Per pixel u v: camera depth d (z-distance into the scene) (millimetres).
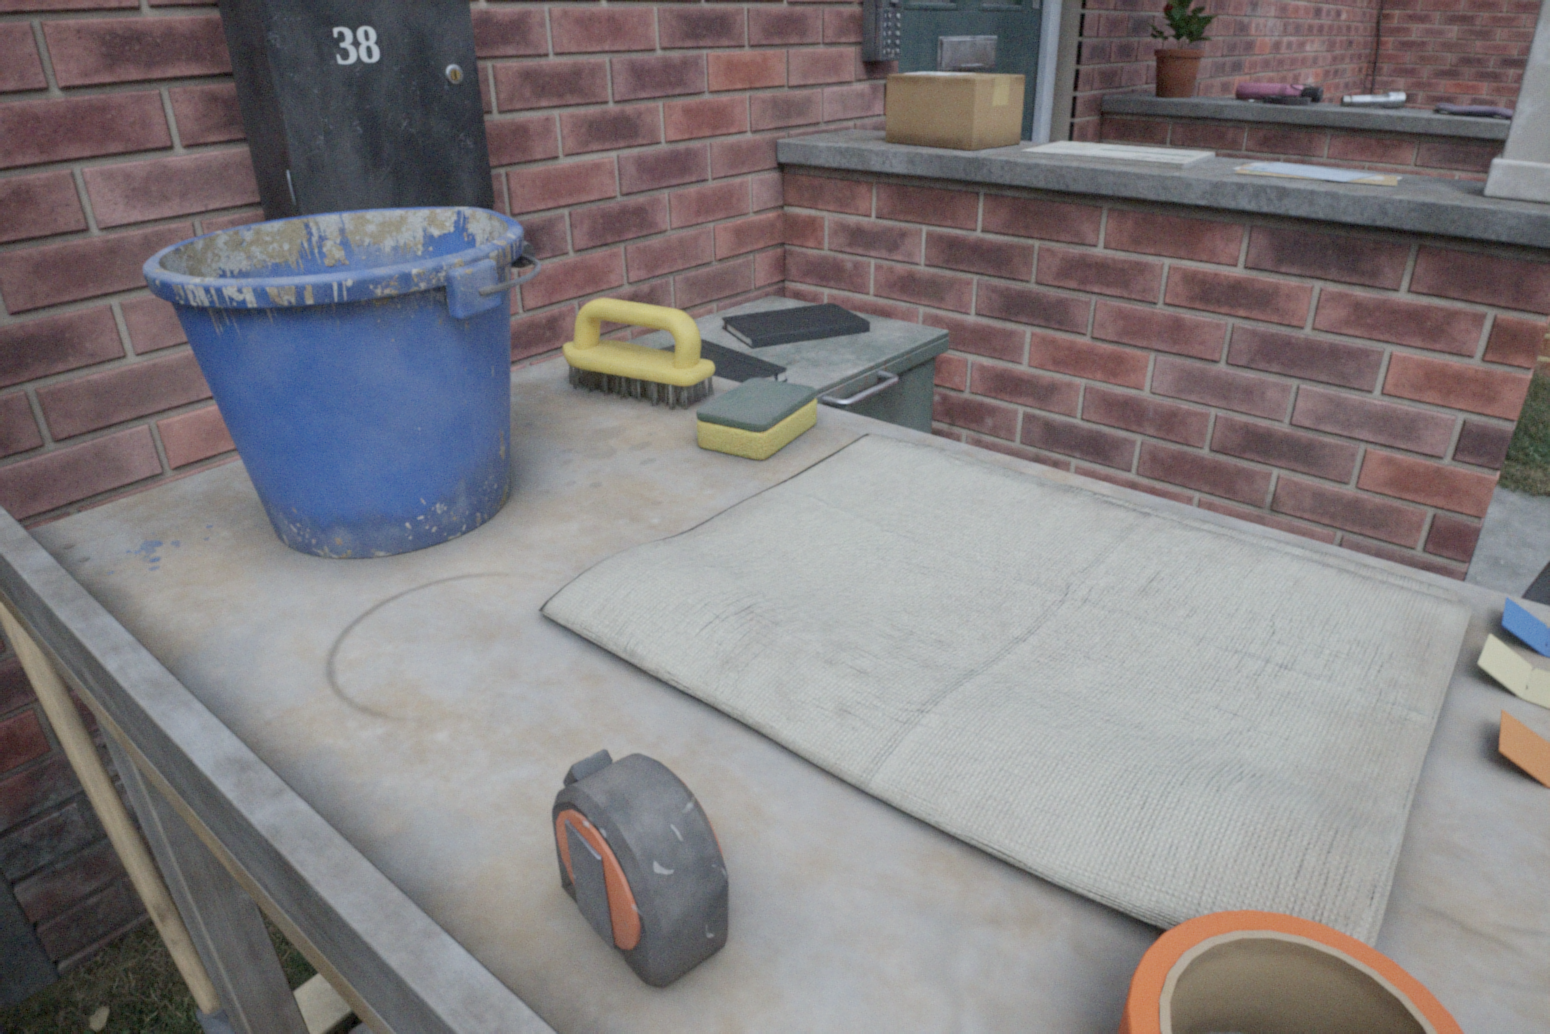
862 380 1483
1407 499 1415
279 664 525
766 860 399
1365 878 339
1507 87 5426
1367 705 468
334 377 557
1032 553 615
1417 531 1420
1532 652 518
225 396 579
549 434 817
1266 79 4265
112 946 1286
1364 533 1470
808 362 1500
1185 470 1621
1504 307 1253
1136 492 704
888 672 493
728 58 1729
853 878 390
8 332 1019
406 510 619
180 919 984
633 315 855
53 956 1232
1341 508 1480
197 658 530
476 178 1290
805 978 349
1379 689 479
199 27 1076
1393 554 1454
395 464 599
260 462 599
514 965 354
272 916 392
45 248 1024
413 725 478
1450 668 496
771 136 1876
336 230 704
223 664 525
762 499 680
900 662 504
